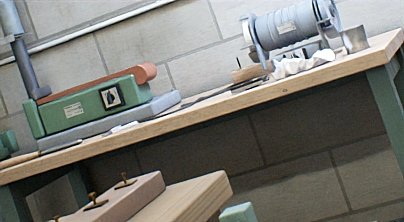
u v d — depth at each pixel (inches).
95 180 134.77
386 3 118.49
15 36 131.47
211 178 46.87
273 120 124.81
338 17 113.66
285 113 124.16
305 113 123.21
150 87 130.69
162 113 114.28
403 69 114.80
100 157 131.06
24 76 132.98
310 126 123.11
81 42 133.92
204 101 109.34
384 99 96.78
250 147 126.22
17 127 138.64
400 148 96.58
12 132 130.32
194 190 45.01
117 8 131.55
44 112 119.13
